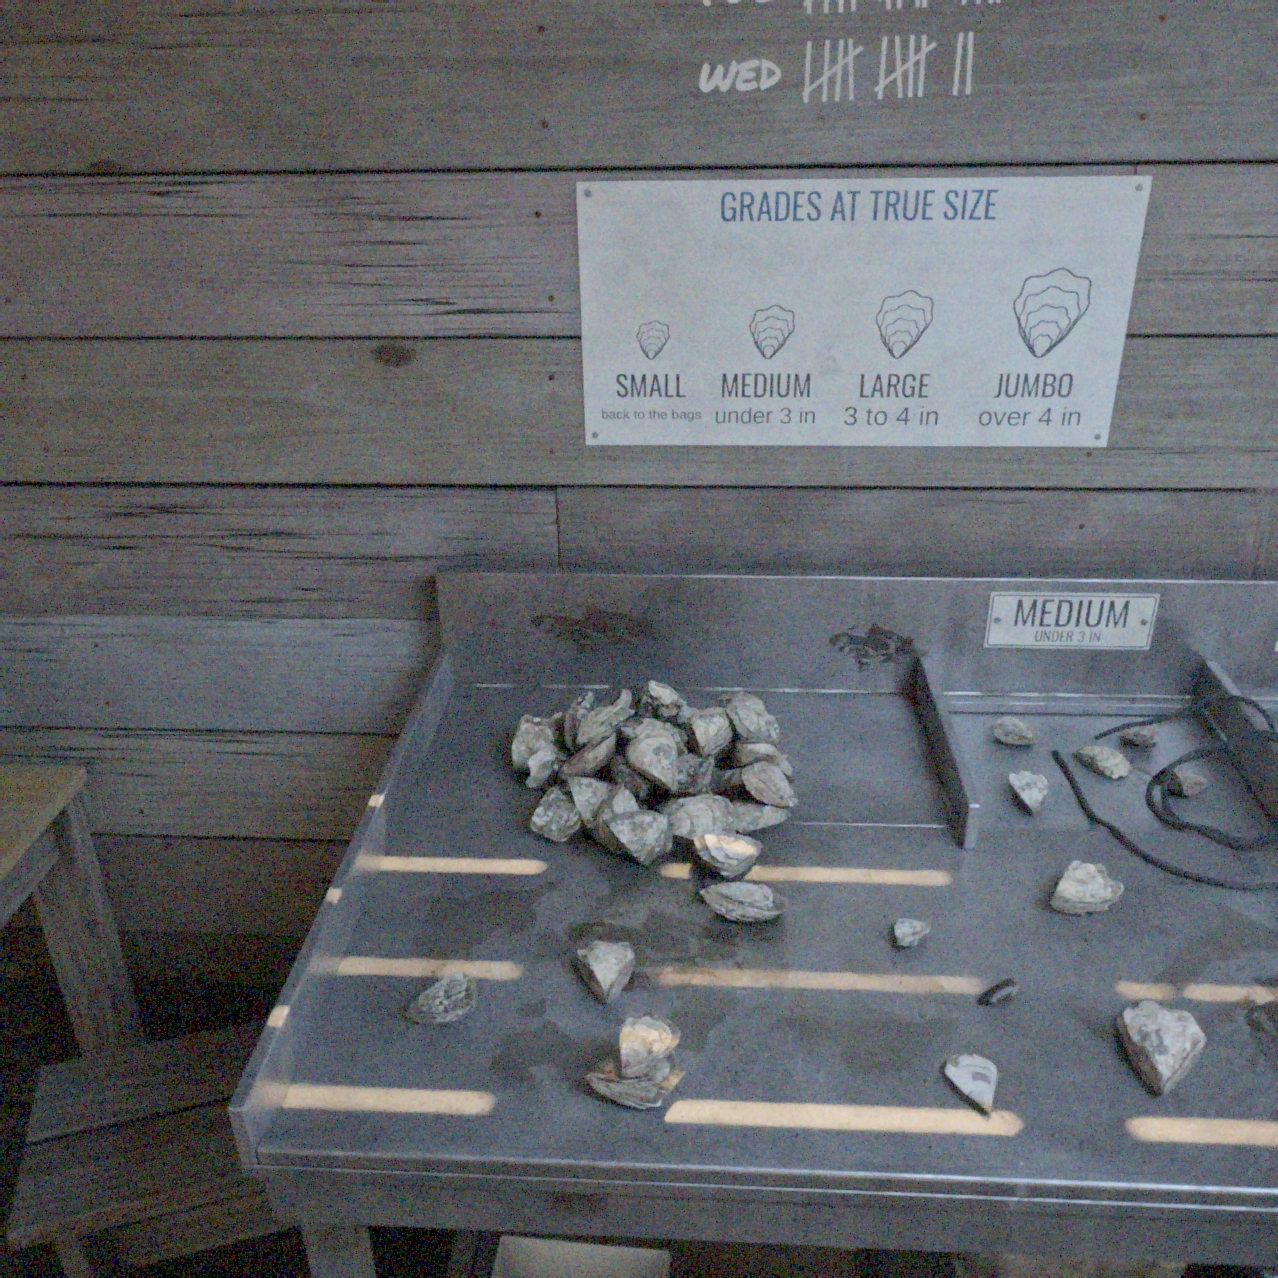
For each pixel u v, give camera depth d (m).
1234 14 1.180
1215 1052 0.952
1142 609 1.417
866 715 1.441
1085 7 1.185
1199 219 1.267
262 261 1.349
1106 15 1.187
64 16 1.247
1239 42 1.190
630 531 1.471
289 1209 0.891
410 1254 1.782
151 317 1.387
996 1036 0.971
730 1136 0.886
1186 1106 0.905
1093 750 1.357
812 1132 0.888
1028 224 1.278
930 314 1.328
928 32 1.203
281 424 1.436
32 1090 1.999
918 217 1.282
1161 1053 0.917
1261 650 1.434
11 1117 2.025
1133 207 1.264
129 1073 1.529
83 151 1.307
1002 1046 0.962
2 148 1.311
